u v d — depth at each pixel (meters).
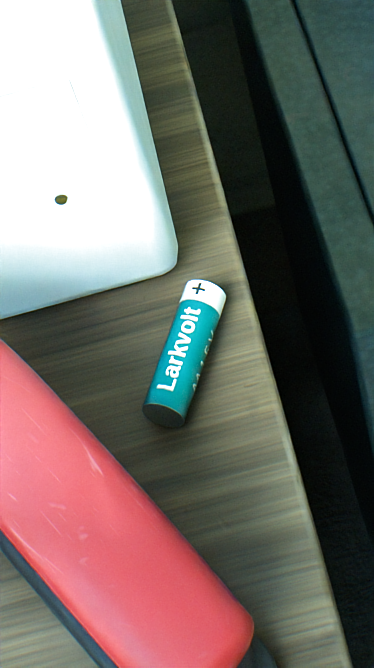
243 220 1.267
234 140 1.188
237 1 0.908
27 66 0.408
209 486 0.443
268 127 0.959
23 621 0.425
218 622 0.370
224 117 1.166
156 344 0.481
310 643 0.405
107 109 0.427
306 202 0.752
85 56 0.409
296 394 1.309
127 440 0.459
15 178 0.440
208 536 0.432
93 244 0.470
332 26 0.830
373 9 0.833
